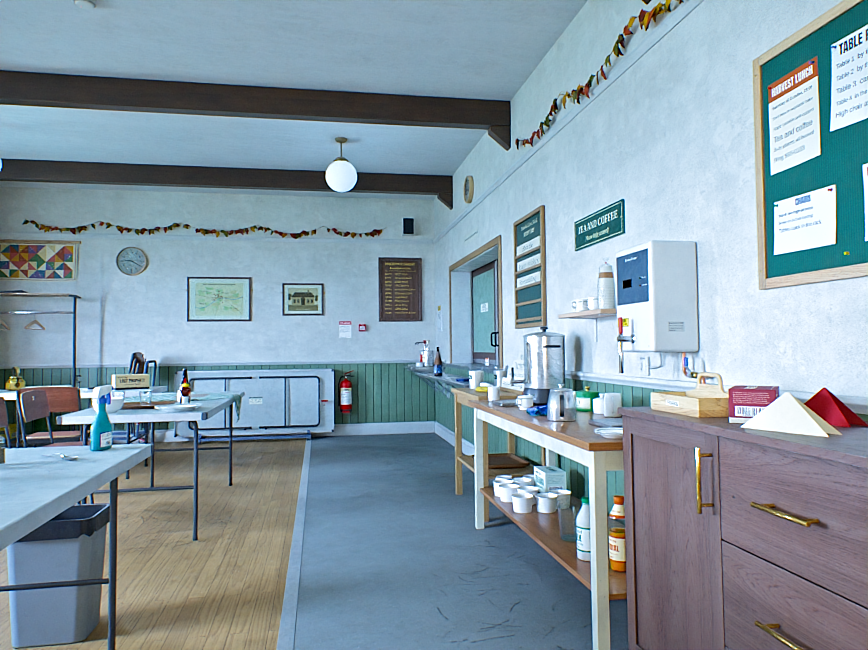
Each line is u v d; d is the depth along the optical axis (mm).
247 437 7516
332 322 8083
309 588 2933
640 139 3000
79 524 2409
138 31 3885
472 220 6271
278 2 3571
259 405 7686
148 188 7643
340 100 4788
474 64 4372
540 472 3630
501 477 3836
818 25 1908
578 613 2631
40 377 7482
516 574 3084
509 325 5064
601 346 3417
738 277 2304
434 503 4494
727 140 2365
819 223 1914
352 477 5425
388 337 8196
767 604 1473
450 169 6943
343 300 8118
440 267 7928
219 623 2573
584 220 3600
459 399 4697
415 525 3945
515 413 3158
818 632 1325
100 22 3778
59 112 5193
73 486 1669
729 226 2354
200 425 7562
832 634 1289
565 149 3908
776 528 1442
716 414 1851
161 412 3611
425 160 6599
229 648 2359
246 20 3763
